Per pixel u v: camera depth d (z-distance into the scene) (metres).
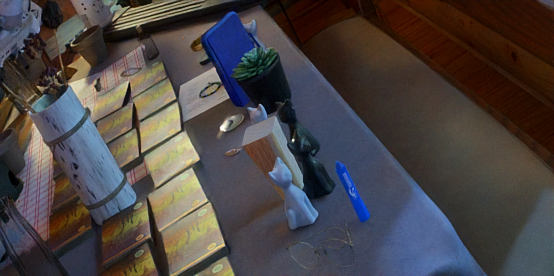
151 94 2.349
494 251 1.647
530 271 1.559
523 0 1.579
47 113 1.775
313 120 1.796
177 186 1.816
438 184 1.908
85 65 3.009
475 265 1.243
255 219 1.593
